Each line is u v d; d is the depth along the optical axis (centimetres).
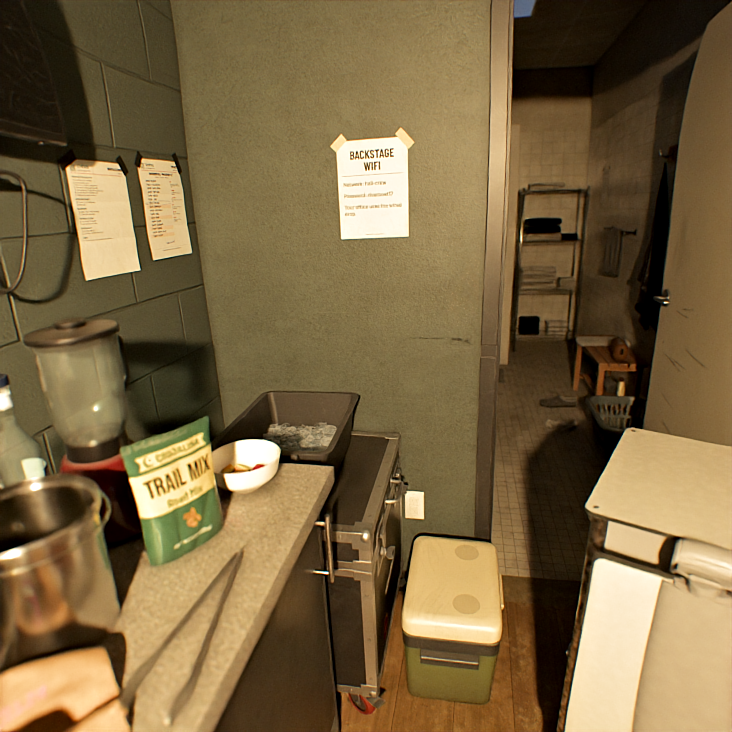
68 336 72.4
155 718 52.5
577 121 474.9
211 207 160.1
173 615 67.4
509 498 254.0
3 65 84.4
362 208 150.7
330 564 106.3
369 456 155.0
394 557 164.0
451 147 140.7
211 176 156.8
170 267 149.6
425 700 148.5
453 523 180.4
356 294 159.9
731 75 179.7
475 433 167.4
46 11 103.3
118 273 126.0
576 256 515.4
